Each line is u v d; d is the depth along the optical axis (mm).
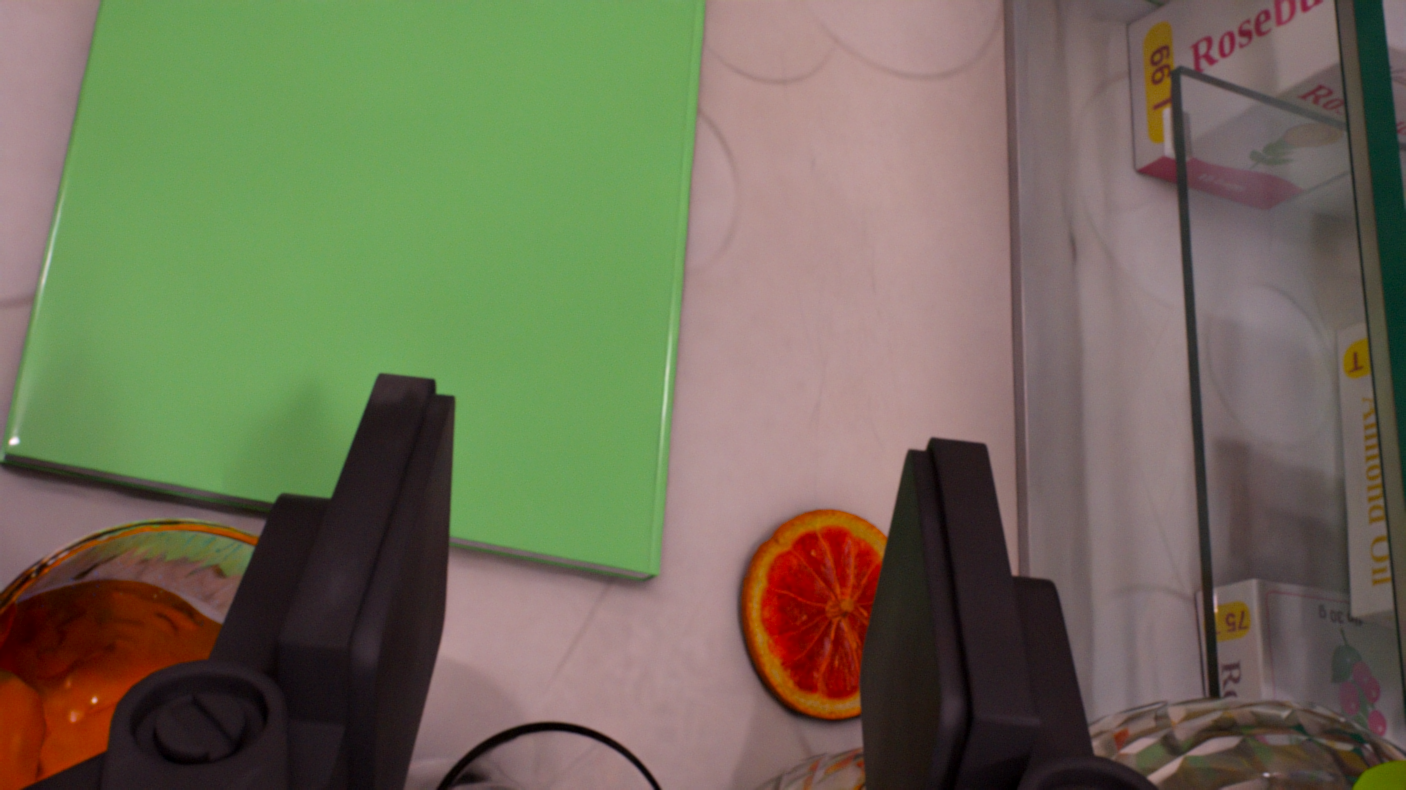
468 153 469
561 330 468
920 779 133
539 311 466
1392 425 418
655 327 483
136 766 115
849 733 492
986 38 596
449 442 157
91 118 420
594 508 458
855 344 531
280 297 431
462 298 456
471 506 441
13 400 401
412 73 467
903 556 154
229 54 442
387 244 449
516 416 454
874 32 571
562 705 451
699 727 469
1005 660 131
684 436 492
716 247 515
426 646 158
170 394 411
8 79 424
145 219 419
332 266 440
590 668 458
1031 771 125
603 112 494
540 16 493
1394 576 409
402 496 142
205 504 419
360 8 465
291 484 419
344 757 129
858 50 565
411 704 151
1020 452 548
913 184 561
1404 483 410
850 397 525
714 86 532
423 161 461
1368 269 434
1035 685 142
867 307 537
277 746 118
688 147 506
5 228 414
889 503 521
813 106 549
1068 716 139
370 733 130
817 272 531
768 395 510
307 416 426
